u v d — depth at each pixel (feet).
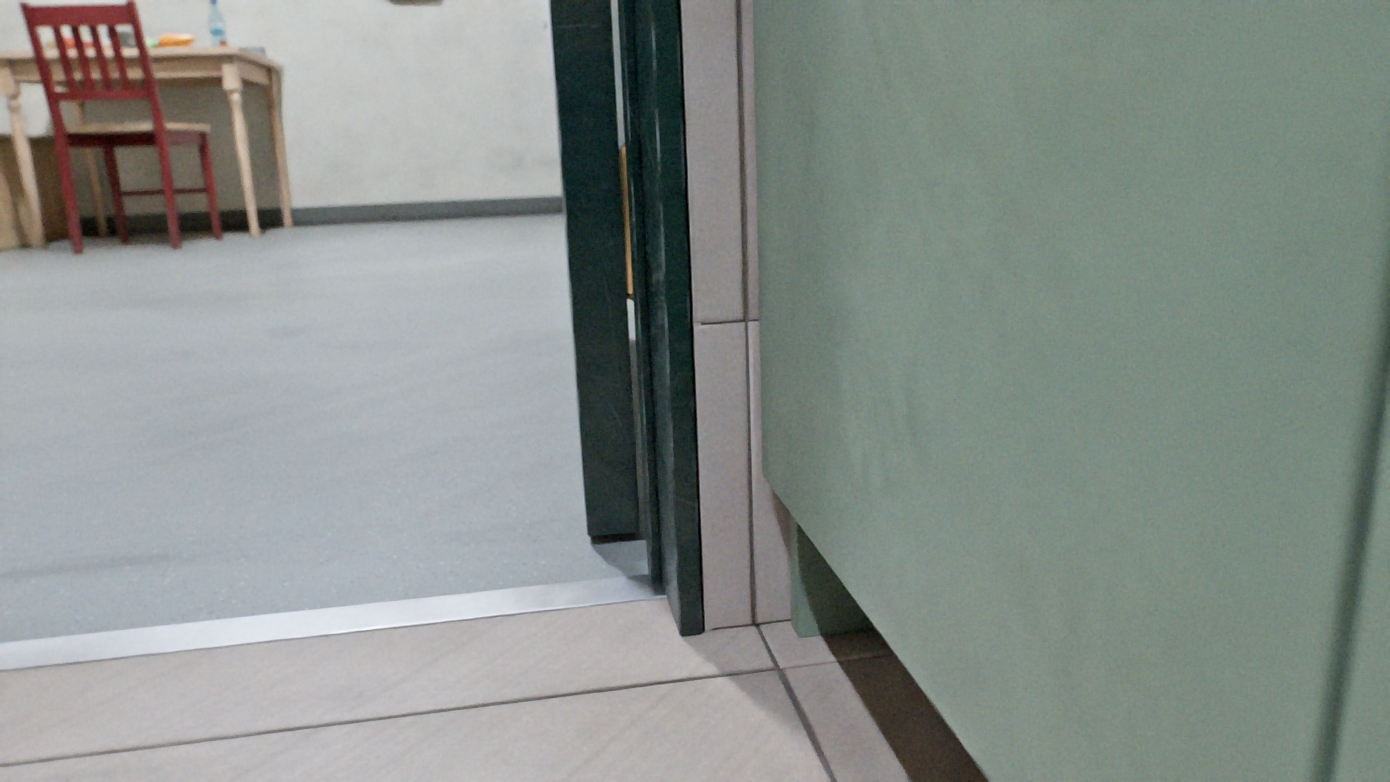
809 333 1.548
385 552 2.547
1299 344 0.555
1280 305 0.567
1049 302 0.821
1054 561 0.846
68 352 5.489
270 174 15.002
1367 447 0.525
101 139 12.545
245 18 14.433
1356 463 0.528
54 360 5.274
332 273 8.808
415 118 15.168
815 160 1.444
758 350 1.940
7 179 12.969
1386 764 0.519
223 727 1.785
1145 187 0.682
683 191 1.826
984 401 0.956
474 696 1.856
